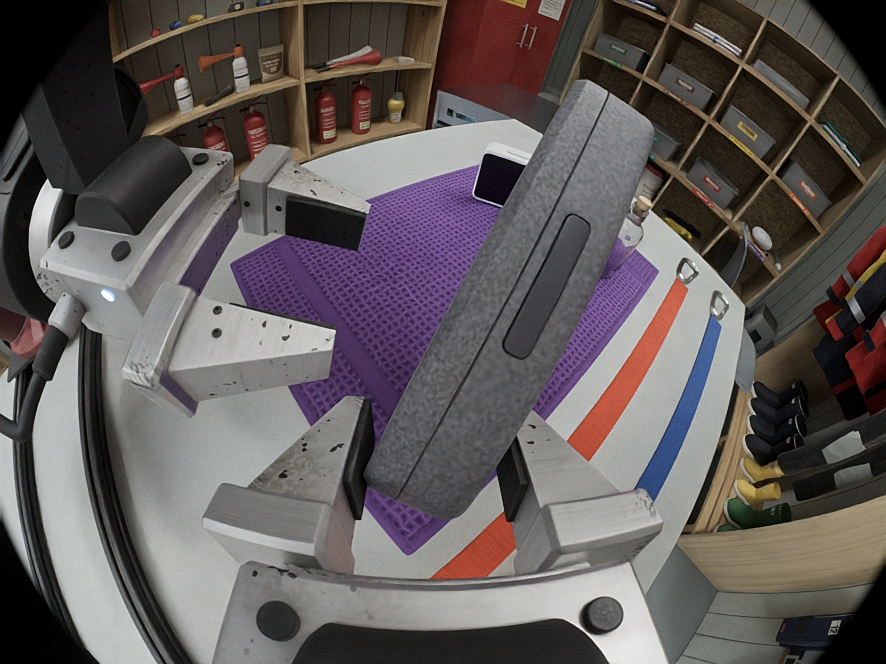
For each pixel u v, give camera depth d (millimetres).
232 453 166
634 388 249
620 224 61
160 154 52
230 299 224
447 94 895
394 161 368
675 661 602
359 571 148
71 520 85
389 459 63
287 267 248
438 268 276
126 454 137
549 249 61
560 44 1916
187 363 53
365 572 148
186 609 98
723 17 792
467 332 61
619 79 1794
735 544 649
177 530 126
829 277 1188
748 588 622
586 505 52
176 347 52
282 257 253
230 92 812
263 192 88
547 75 2223
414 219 306
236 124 1068
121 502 118
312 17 854
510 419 63
